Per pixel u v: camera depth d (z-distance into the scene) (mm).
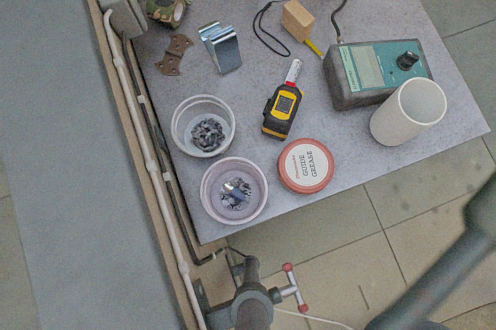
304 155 528
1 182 1354
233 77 596
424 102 505
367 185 1336
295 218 1312
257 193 550
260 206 503
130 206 311
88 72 340
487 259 1269
